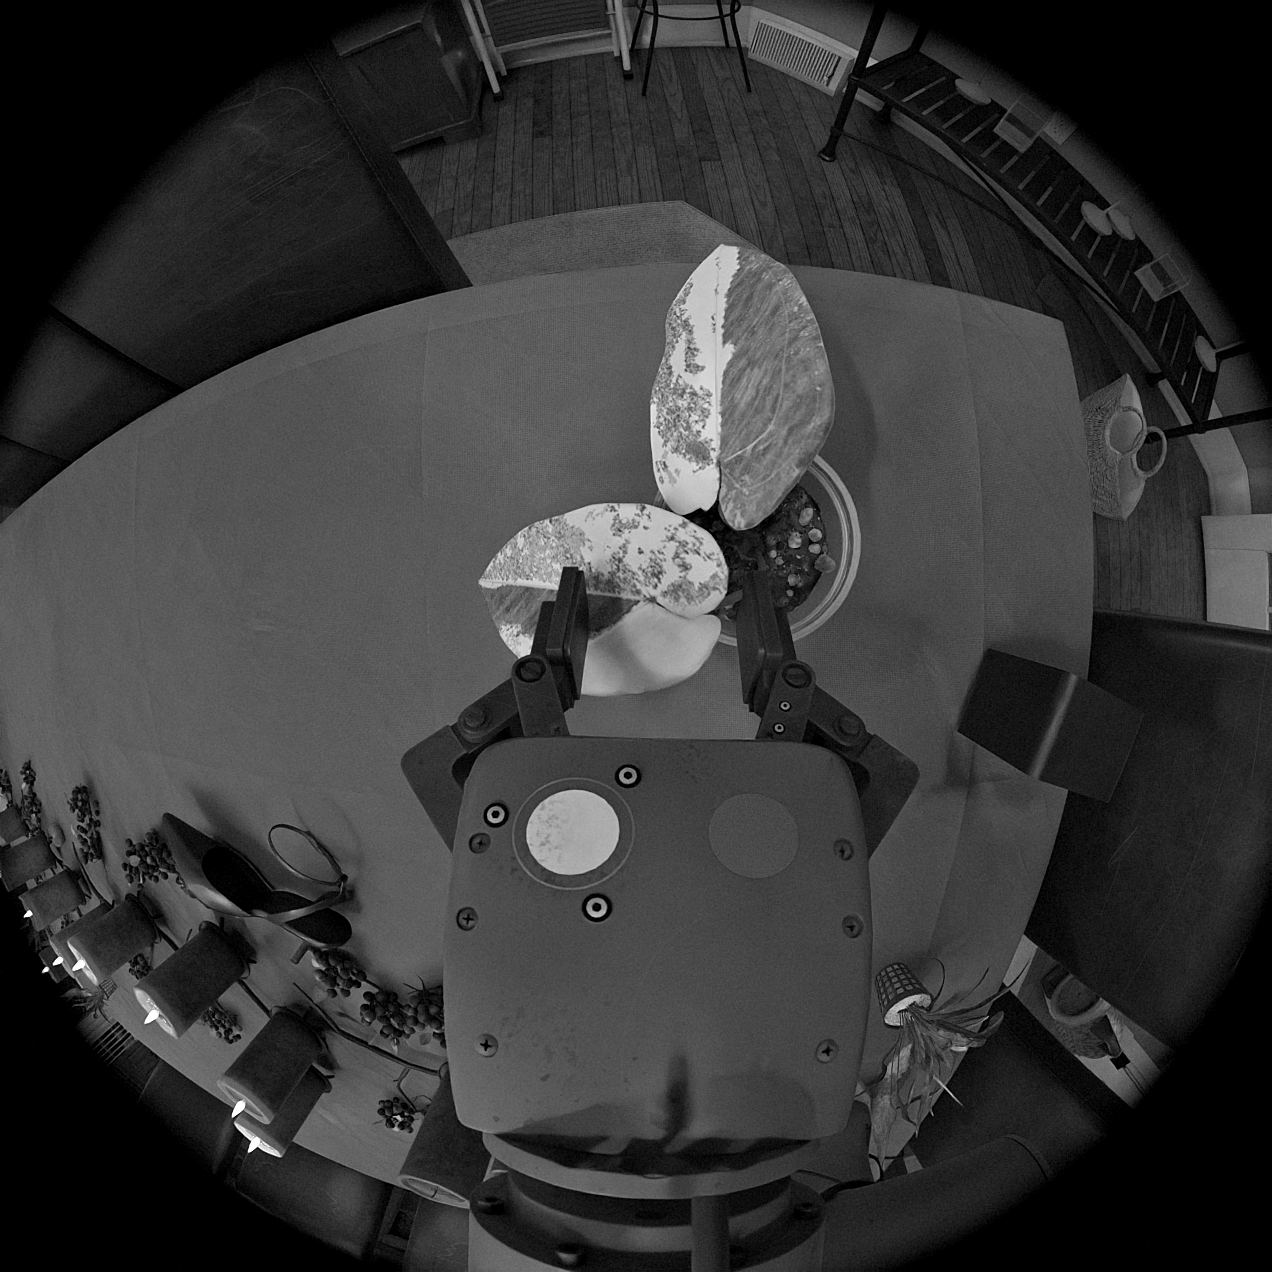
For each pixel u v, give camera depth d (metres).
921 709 0.324
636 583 0.178
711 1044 0.072
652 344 0.302
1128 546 0.965
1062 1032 0.966
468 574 0.334
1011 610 0.308
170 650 0.368
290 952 0.411
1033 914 0.408
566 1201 0.052
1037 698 0.238
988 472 0.296
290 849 0.384
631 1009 0.078
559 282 0.298
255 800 0.380
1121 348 0.867
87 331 0.246
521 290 0.301
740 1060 0.070
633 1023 0.076
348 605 0.344
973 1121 0.362
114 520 0.356
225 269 0.252
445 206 0.973
